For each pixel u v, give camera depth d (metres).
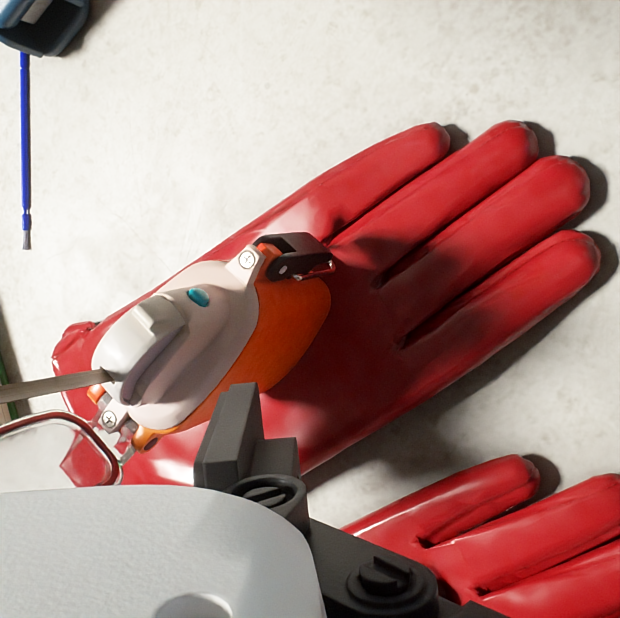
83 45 0.333
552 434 0.255
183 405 0.211
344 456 0.288
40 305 0.351
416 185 0.256
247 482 0.104
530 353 0.257
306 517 0.099
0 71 0.355
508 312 0.244
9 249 0.358
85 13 0.325
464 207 0.251
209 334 0.207
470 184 0.249
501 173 0.247
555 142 0.250
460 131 0.263
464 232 0.248
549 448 0.255
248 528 0.064
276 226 0.271
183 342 0.198
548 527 0.244
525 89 0.253
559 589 0.244
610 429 0.247
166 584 0.056
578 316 0.249
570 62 0.247
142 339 0.190
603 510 0.238
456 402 0.268
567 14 0.246
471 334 0.247
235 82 0.301
